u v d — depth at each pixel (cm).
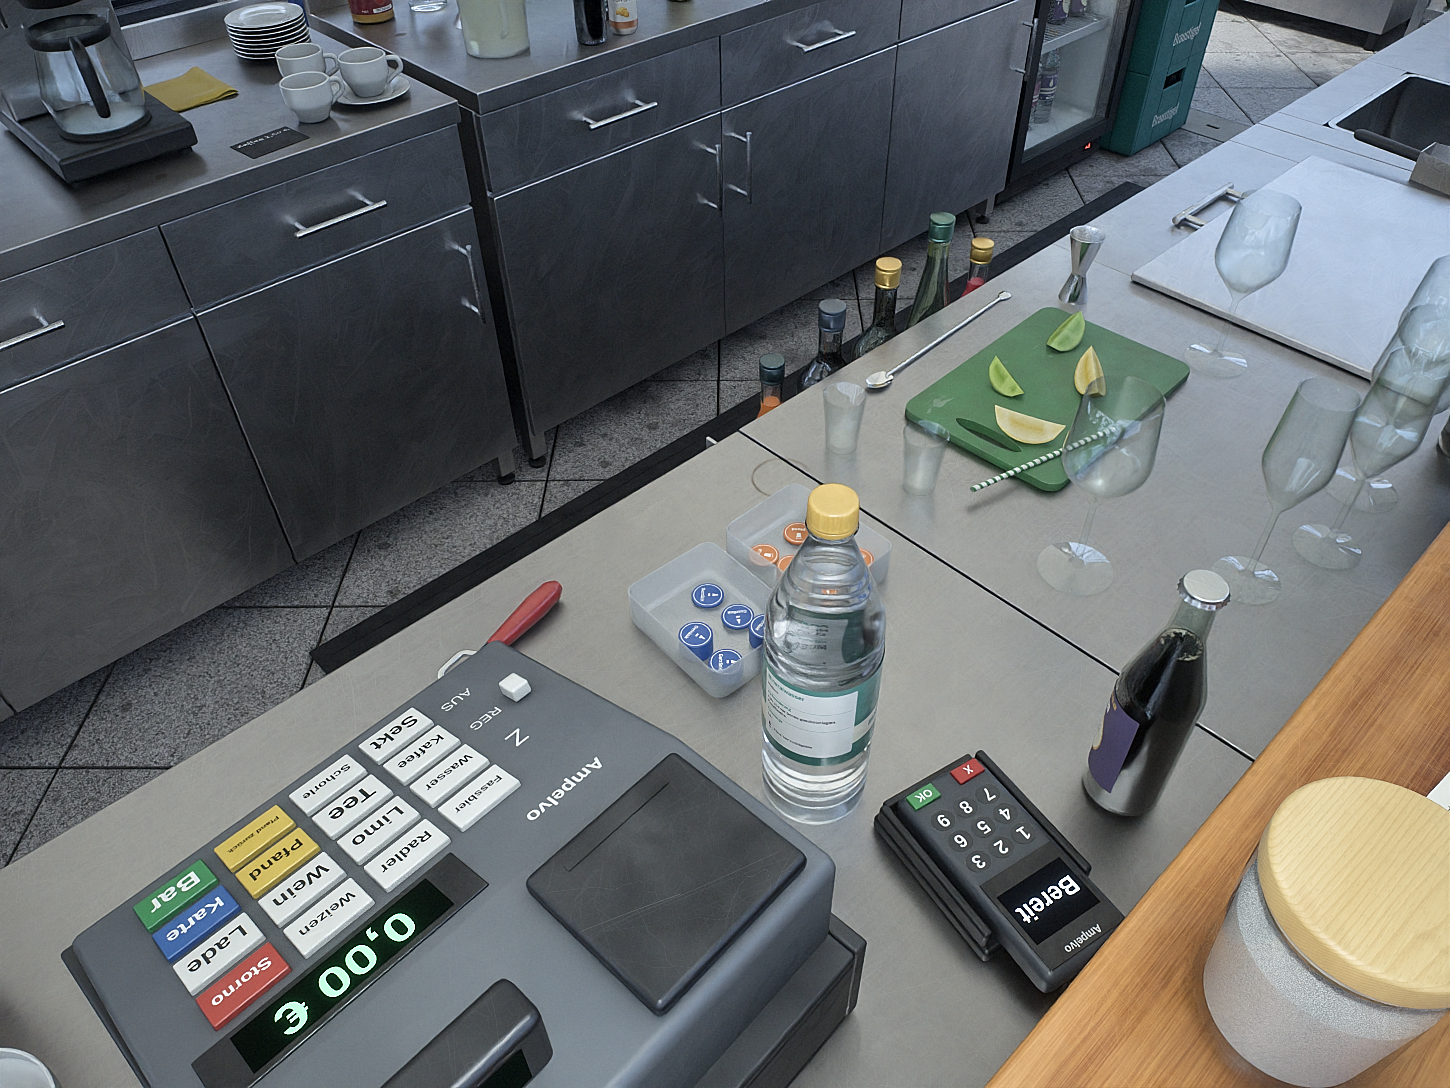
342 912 57.9
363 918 57.8
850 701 70.3
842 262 291.4
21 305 155.0
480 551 232.6
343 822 64.1
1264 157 165.9
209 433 186.4
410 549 233.3
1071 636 94.4
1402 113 195.5
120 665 210.1
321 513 211.9
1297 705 88.5
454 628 95.9
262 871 62.0
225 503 195.6
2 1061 60.4
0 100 169.0
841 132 263.8
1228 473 110.4
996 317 132.6
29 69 166.4
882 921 75.2
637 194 227.8
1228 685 90.2
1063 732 86.9
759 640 92.1
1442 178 155.7
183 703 203.1
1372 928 38.0
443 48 205.3
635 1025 52.0
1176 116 383.3
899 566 101.0
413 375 210.8
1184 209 153.3
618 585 99.6
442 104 184.8
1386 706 60.0
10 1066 60.4
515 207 207.6
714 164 239.1
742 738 86.7
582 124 208.7
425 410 217.2
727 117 234.6
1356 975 37.4
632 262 236.8
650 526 105.4
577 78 201.1
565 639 94.8
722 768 84.7
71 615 185.1
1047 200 351.0
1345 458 111.9
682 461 253.4
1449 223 147.1
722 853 57.4
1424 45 202.6
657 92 217.6
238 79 195.2
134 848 80.0
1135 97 360.4
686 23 213.9
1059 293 135.9
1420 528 104.0
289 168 171.5
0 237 151.7
